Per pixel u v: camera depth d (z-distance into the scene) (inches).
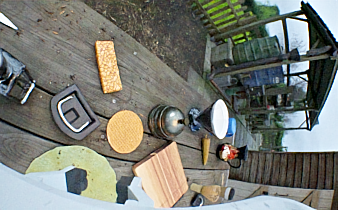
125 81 12.05
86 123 8.81
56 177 2.42
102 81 9.94
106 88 10.11
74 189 2.65
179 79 17.90
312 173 41.46
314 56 41.79
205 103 22.56
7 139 4.79
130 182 2.96
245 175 68.04
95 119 9.06
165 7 65.70
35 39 6.28
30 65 6.19
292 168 50.73
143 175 11.54
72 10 8.18
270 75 87.42
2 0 3.73
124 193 2.75
